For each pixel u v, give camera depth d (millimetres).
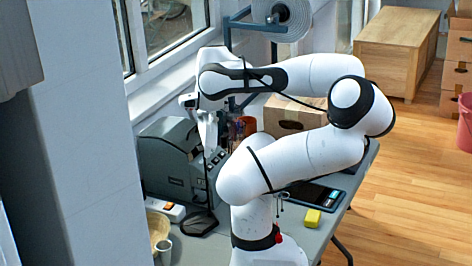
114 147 210
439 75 4519
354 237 2818
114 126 207
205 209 1832
